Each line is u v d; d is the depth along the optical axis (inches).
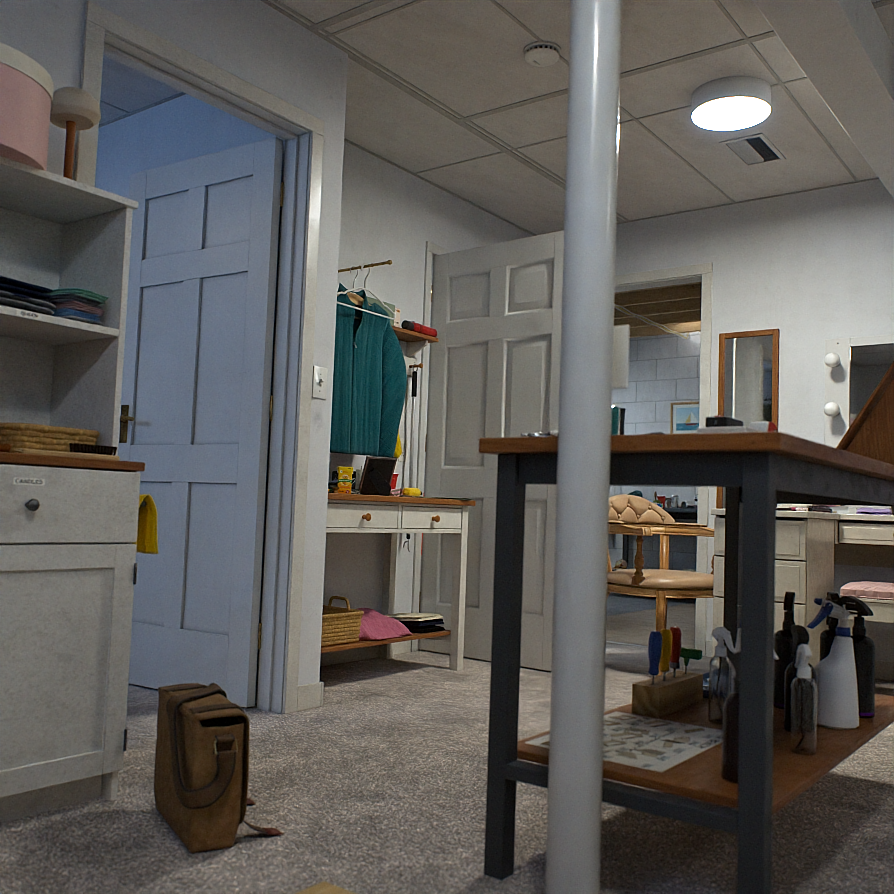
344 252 166.18
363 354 157.96
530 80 140.90
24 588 77.79
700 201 191.70
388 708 128.10
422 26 126.31
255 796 87.52
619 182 182.53
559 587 60.69
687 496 333.74
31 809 80.18
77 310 88.19
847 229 178.08
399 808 85.58
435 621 161.05
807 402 180.11
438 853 74.73
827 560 152.77
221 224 134.84
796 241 183.80
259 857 72.49
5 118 77.52
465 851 75.39
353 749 105.78
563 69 137.03
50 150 97.24
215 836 73.09
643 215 201.93
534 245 170.95
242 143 140.14
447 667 163.27
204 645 129.26
